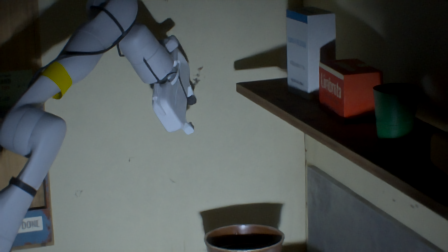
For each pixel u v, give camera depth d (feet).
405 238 7.691
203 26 8.762
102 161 8.750
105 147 8.733
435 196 5.930
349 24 8.255
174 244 9.085
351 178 8.512
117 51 8.596
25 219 8.537
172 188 8.976
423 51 7.308
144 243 9.004
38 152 7.223
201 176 9.029
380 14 7.795
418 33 7.340
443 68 7.099
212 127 8.967
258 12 8.875
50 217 8.609
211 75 8.870
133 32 7.967
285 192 9.286
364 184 8.320
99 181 8.777
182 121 8.104
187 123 8.240
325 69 7.481
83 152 8.687
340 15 8.375
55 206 8.711
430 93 7.286
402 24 7.524
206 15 8.750
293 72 8.012
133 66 8.105
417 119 7.334
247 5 8.835
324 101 7.556
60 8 8.389
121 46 7.989
